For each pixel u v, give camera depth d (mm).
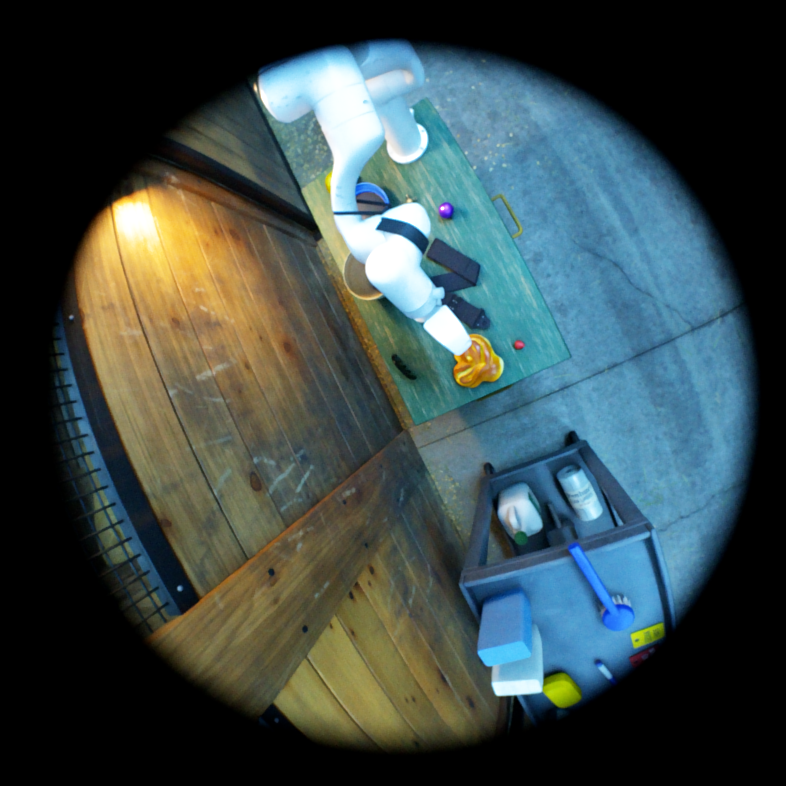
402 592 1017
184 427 618
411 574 1111
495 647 588
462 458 1543
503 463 1484
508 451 1467
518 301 852
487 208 836
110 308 557
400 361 965
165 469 547
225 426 708
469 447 1523
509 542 1304
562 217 1236
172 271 740
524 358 871
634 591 636
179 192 864
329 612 704
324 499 877
